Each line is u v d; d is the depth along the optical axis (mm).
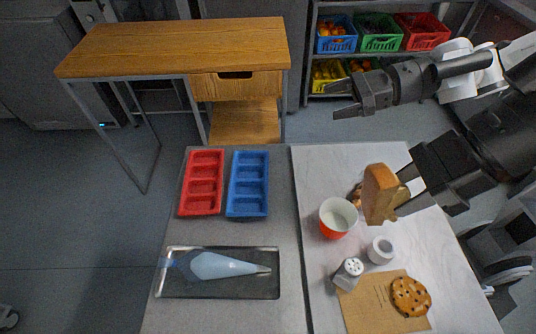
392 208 399
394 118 2347
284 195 786
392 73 533
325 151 870
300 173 813
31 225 1740
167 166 2044
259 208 756
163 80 2282
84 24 1704
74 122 2204
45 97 1989
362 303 573
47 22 1571
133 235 1678
